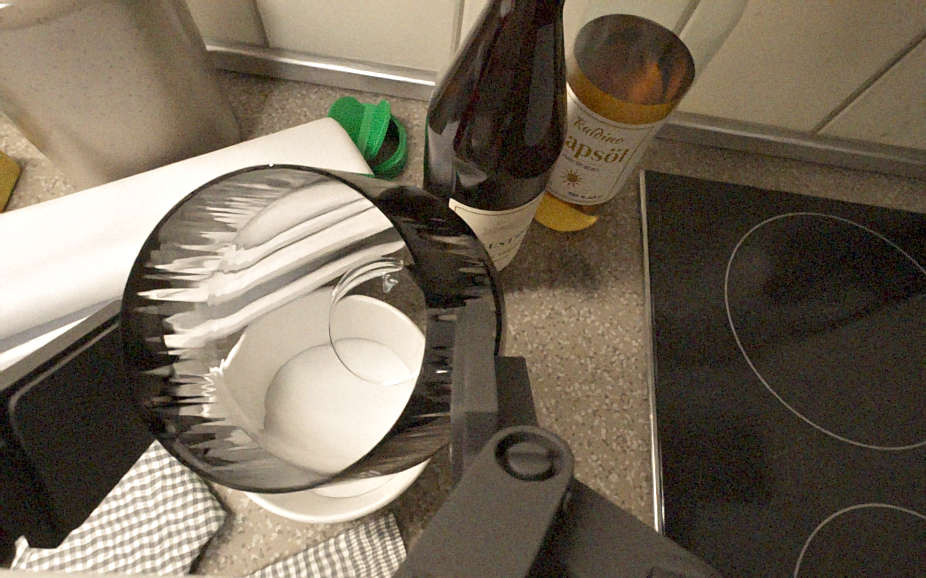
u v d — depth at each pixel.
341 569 0.266
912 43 0.318
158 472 0.263
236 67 0.396
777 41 0.328
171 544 0.253
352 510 0.226
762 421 0.317
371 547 0.271
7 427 0.077
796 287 0.360
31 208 0.274
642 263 0.361
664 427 0.310
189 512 0.258
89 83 0.242
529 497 0.058
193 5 0.359
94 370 0.092
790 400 0.325
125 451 0.101
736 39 0.331
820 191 0.404
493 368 0.080
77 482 0.088
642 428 0.314
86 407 0.090
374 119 0.365
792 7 0.306
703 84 0.367
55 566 0.247
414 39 0.362
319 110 0.394
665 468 0.301
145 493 0.259
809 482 0.305
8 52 0.217
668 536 0.285
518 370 0.093
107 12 0.224
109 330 0.096
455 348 0.088
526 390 0.087
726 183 0.393
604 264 0.359
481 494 0.059
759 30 0.323
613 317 0.343
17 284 0.230
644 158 0.402
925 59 0.327
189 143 0.309
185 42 0.276
